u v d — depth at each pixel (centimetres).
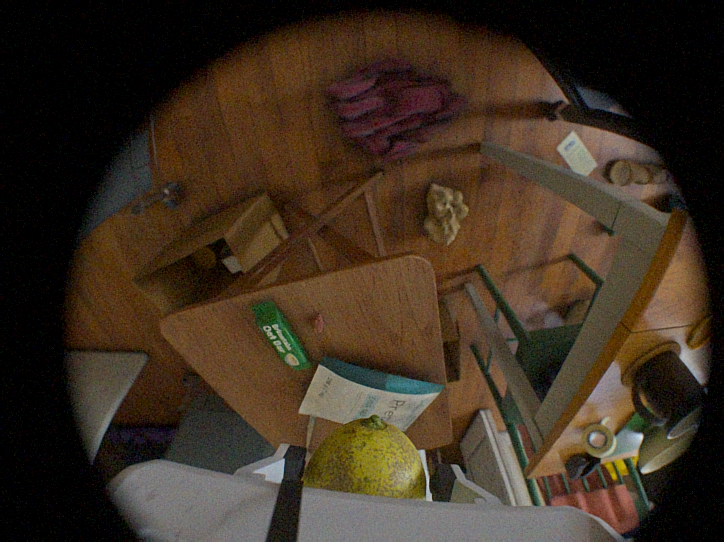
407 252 32.3
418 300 35.9
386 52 63.4
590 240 103.6
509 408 94.8
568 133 78.1
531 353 75.9
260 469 12.5
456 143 79.8
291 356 38.0
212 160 77.0
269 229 83.2
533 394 71.0
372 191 87.8
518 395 72.3
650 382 33.5
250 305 34.5
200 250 80.0
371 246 100.1
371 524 9.4
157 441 161.7
